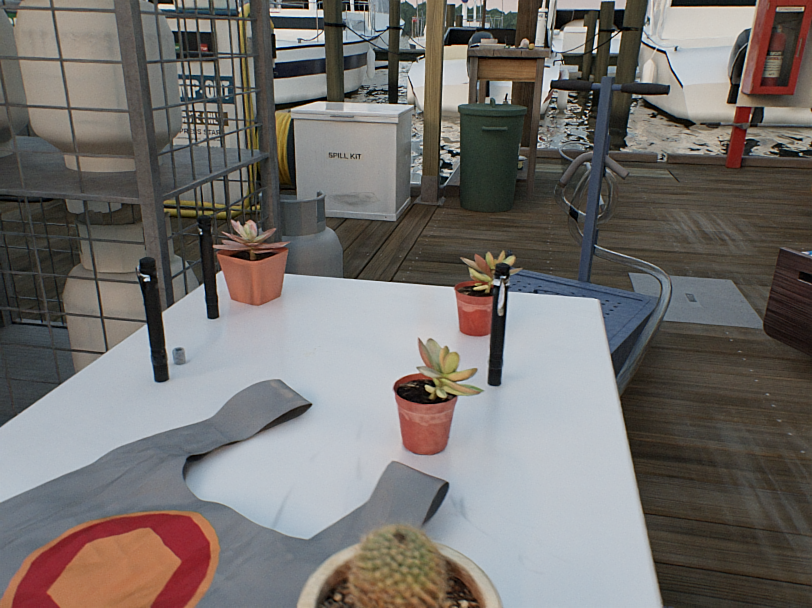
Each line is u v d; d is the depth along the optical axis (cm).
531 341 78.3
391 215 366.2
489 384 68.0
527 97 569.7
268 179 181.5
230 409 61.0
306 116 355.2
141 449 55.4
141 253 157.6
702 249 327.9
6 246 208.9
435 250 319.1
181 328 79.9
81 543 45.3
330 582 32.4
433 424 55.2
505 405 64.6
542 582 43.9
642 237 346.0
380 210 366.8
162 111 148.1
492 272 77.4
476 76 402.8
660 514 145.8
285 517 49.2
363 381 68.5
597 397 66.4
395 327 81.3
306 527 48.3
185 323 81.3
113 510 49.3
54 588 42.2
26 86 142.9
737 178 494.6
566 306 88.7
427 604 29.5
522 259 308.5
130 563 43.8
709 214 393.3
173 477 51.4
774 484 156.2
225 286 93.3
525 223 368.1
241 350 74.7
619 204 413.4
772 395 194.8
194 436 57.7
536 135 408.2
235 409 60.8
